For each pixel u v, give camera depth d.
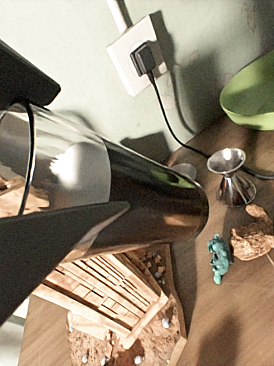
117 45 0.351
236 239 0.272
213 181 0.397
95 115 0.418
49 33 0.342
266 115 0.342
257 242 0.260
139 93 0.432
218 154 0.332
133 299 0.237
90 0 0.343
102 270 0.195
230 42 0.461
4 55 0.082
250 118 0.364
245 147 0.418
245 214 0.322
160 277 0.286
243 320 0.243
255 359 0.222
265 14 0.465
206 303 0.269
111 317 0.227
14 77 0.089
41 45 0.344
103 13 0.355
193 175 0.419
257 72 0.481
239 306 0.252
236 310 0.251
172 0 0.385
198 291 0.282
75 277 0.181
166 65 0.428
